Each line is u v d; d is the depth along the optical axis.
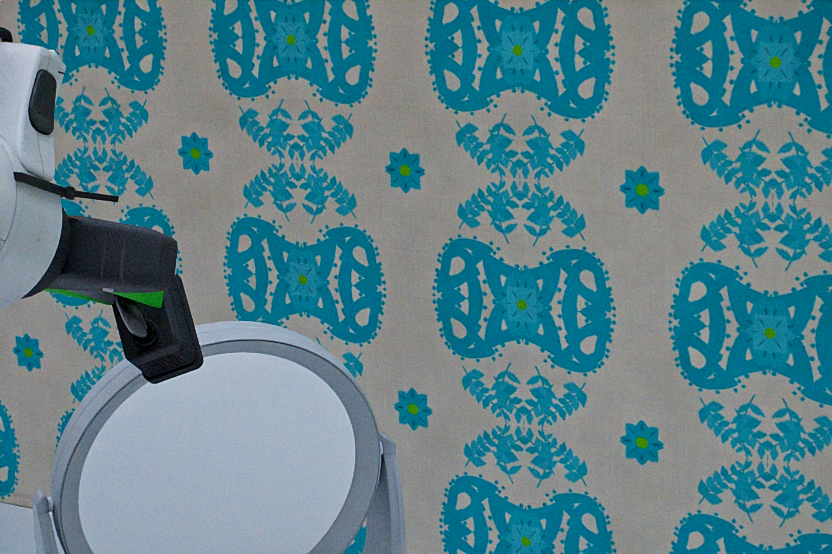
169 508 1.186
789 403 1.269
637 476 1.338
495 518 1.404
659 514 1.338
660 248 1.285
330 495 1.230
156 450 1.164
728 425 1.295
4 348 1.593
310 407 1.194
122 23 1.450
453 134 1.338
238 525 1.212
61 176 1.517
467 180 1.342
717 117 1.242
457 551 1.427
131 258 0.934
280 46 1.388
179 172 1.460
